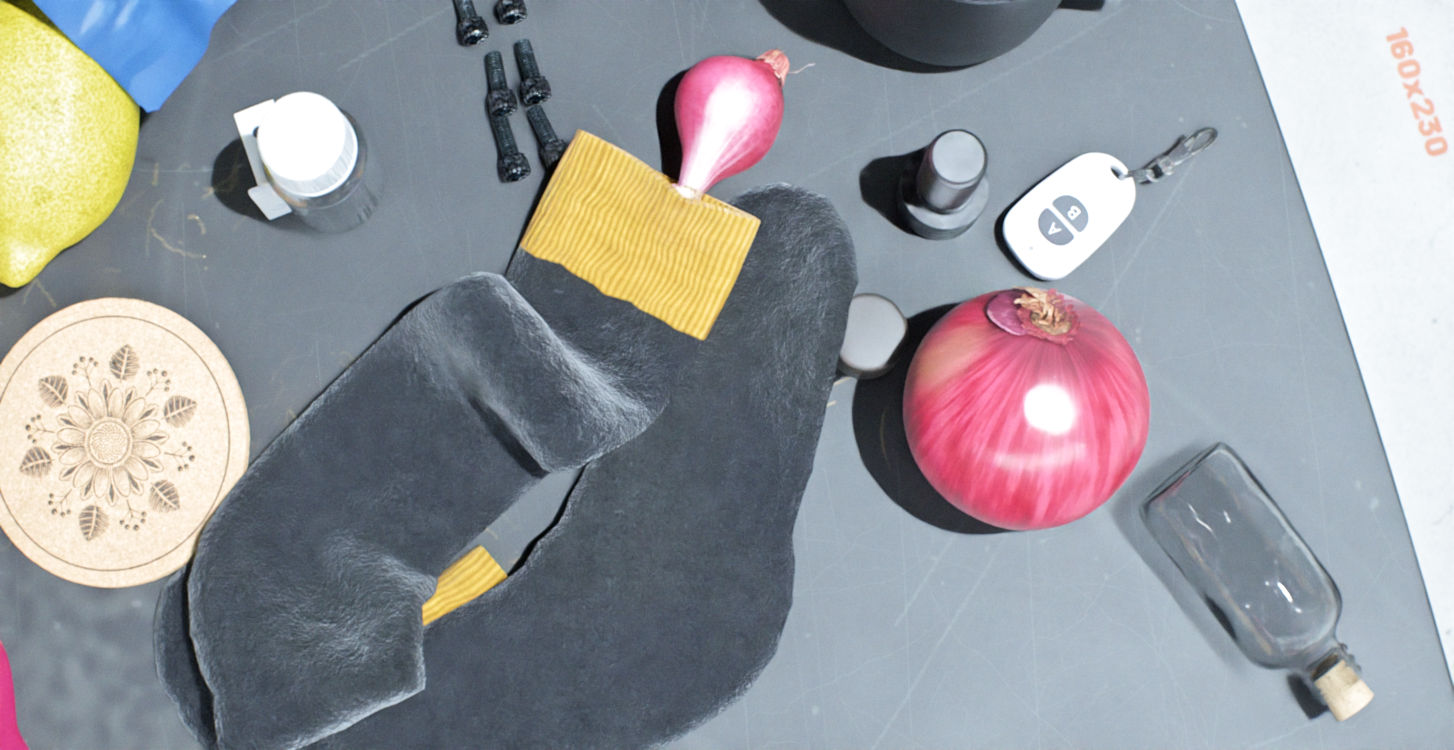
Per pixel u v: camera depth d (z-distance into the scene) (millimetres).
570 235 708
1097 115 730
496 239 723
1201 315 720
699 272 706
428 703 687
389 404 707
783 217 714
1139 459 713
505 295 681
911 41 693
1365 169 1507
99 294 721
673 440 706
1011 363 643
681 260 706
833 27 734
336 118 646
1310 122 1512
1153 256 723
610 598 695
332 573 692
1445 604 1461
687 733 696
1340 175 1506
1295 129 1511
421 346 701
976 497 655
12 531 703
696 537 702
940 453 655
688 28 734
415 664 669
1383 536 709
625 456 705
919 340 719
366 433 706
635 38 734
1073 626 705
